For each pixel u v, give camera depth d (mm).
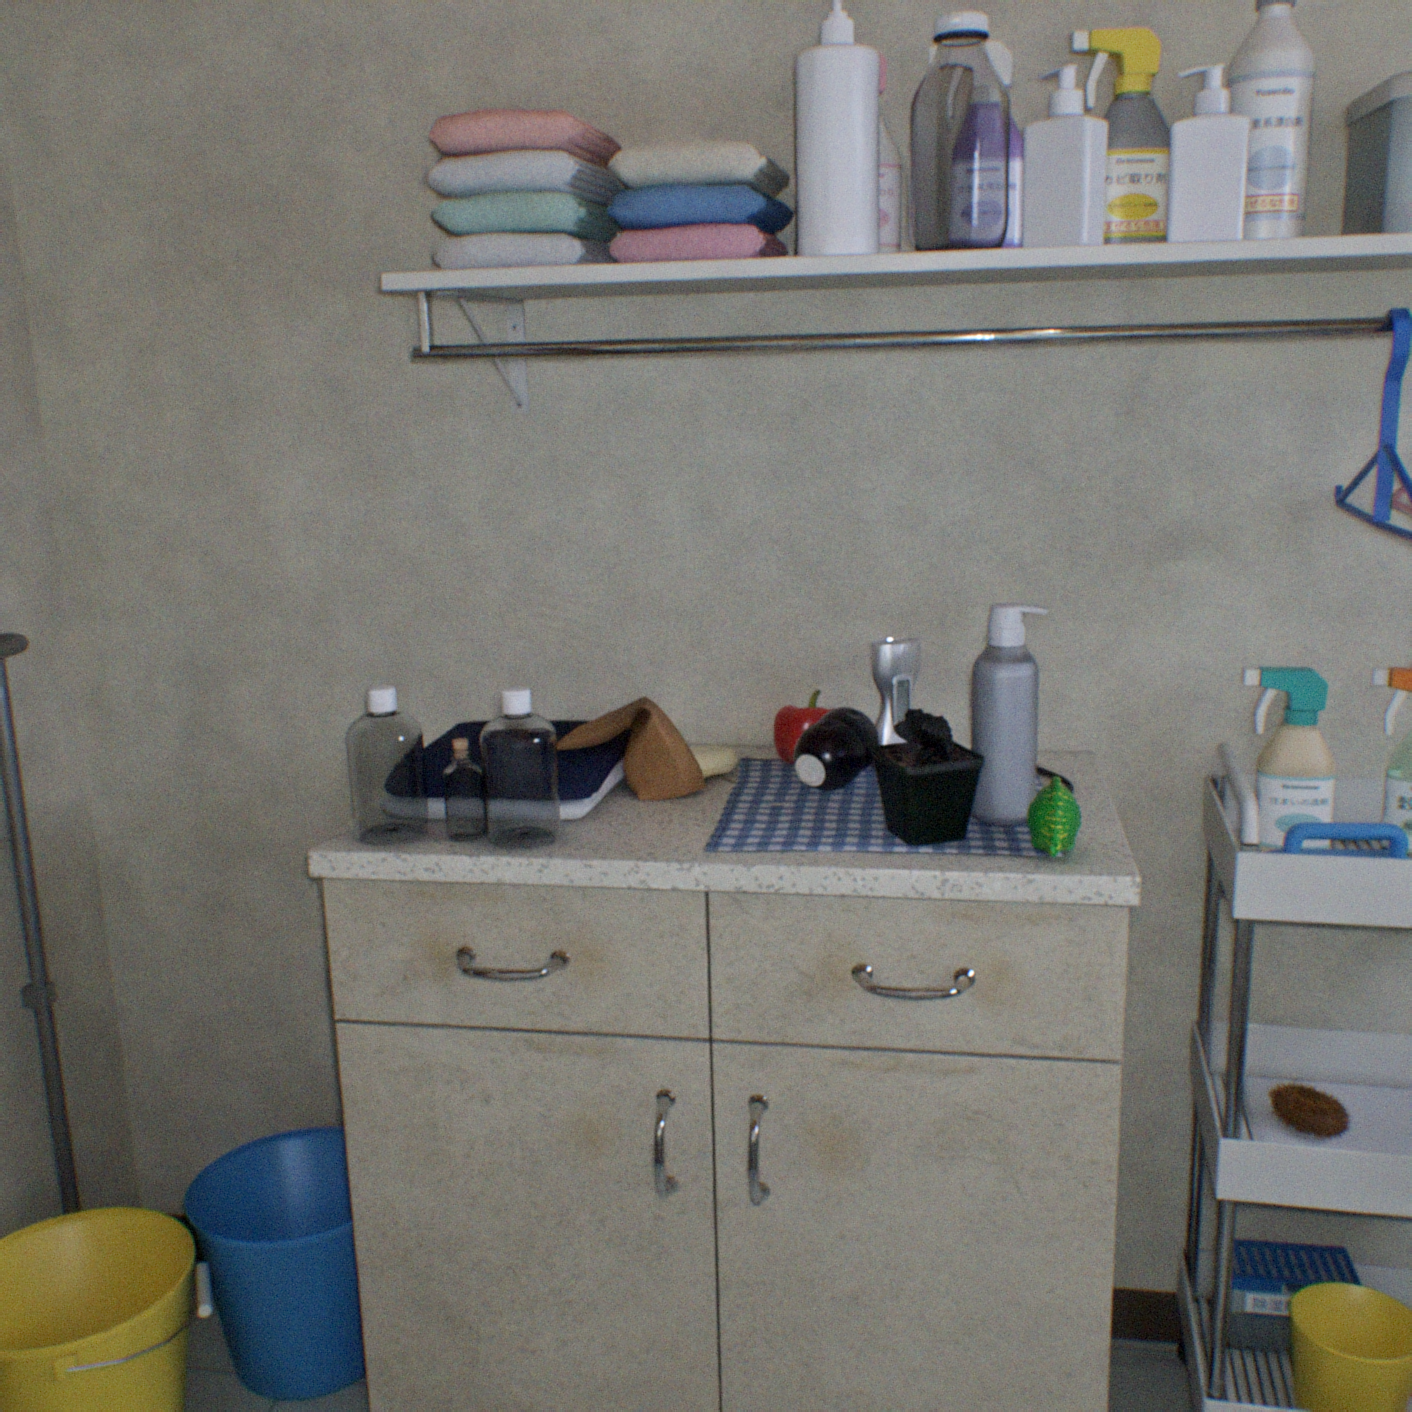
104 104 1742
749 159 1421
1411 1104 1687
